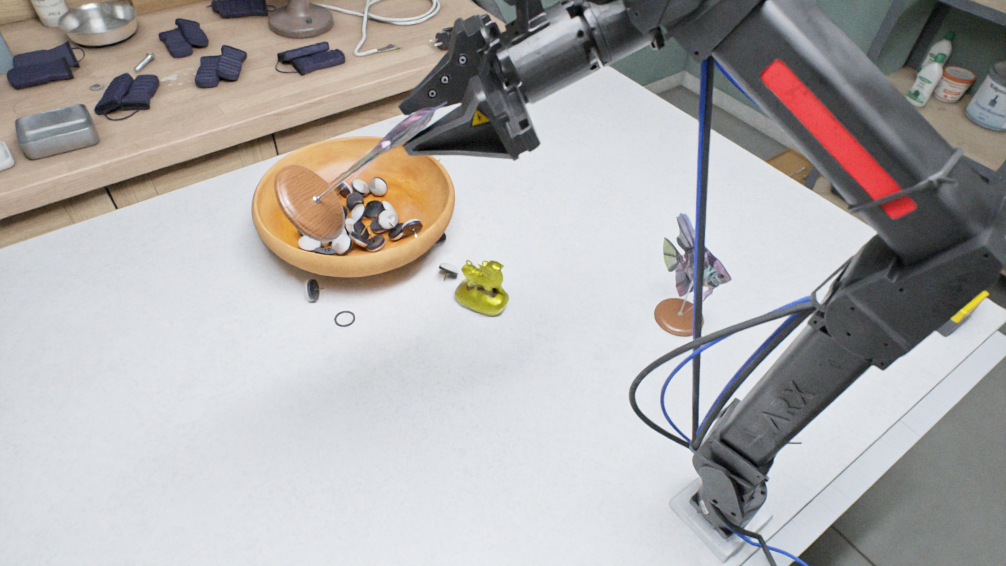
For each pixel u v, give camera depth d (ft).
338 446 2.524
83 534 2.252
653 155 3.975
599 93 4.466
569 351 2.893
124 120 3.782
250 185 3.621
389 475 2.448
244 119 3.839
